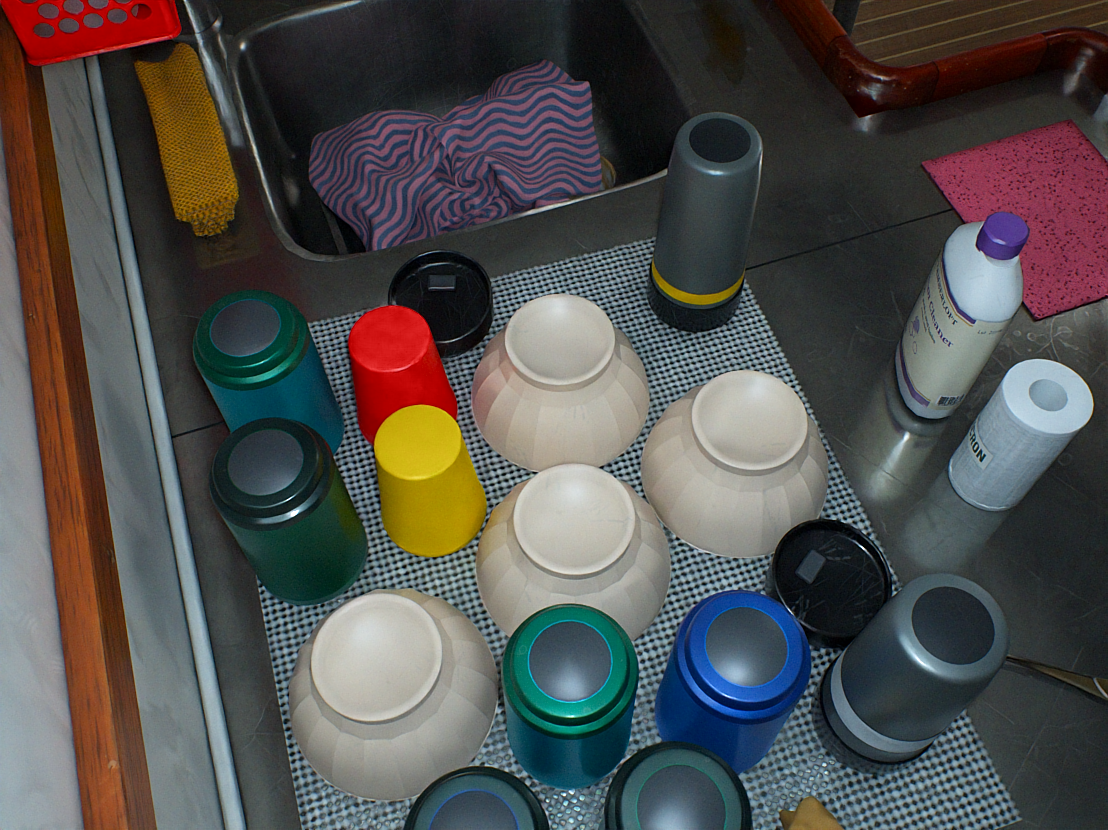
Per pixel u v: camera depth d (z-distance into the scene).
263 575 0.768
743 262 0.879
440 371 0.826
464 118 1.165
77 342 0.637
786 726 0.752
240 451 0.698
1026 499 0.846
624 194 1.014
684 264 0.859
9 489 0.508
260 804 0.729
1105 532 0.831
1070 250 0.972
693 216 0.811
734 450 0.778
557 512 0.753
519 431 0.835
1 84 0.711
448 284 0.896
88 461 0.582
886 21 2.527
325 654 0.700
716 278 0.868
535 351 0.824
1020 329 0.931
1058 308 0.939
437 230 1.180
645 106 1.191
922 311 0.834
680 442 0.803
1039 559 0.819
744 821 0.581
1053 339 0.925
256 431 0.707
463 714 0.715
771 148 1.044
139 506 0.752
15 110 0.698
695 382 0.904
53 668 0.493
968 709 0.760
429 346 0.791
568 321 0.839
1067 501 0.845
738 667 0.622
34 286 0.623
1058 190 1.010
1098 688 0.761
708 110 1.071
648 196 1.012
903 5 2.556
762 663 0.623
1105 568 0.815
